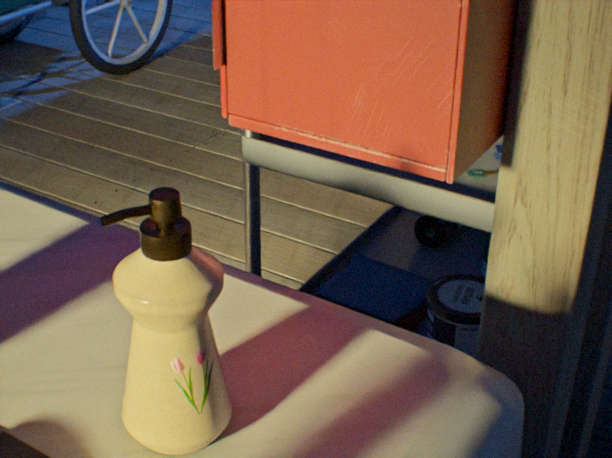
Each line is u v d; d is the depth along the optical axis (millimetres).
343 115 742
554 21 719
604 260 1024
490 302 868
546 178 781
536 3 721
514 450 674
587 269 835
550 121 757
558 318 833
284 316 725
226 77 795
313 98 751
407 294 1574
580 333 901
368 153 744
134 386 568
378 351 687
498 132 783
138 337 555
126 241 821
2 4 2635
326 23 714
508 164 796
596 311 1057
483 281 1438
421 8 664
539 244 812
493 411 651
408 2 667
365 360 678
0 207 873
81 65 3152
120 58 3044
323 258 2020
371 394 644
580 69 724
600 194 791
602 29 700
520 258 829
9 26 3384
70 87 2960
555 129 758
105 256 798
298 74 749
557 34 722
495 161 1276
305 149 1307
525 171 790
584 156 753
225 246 2064
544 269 820
